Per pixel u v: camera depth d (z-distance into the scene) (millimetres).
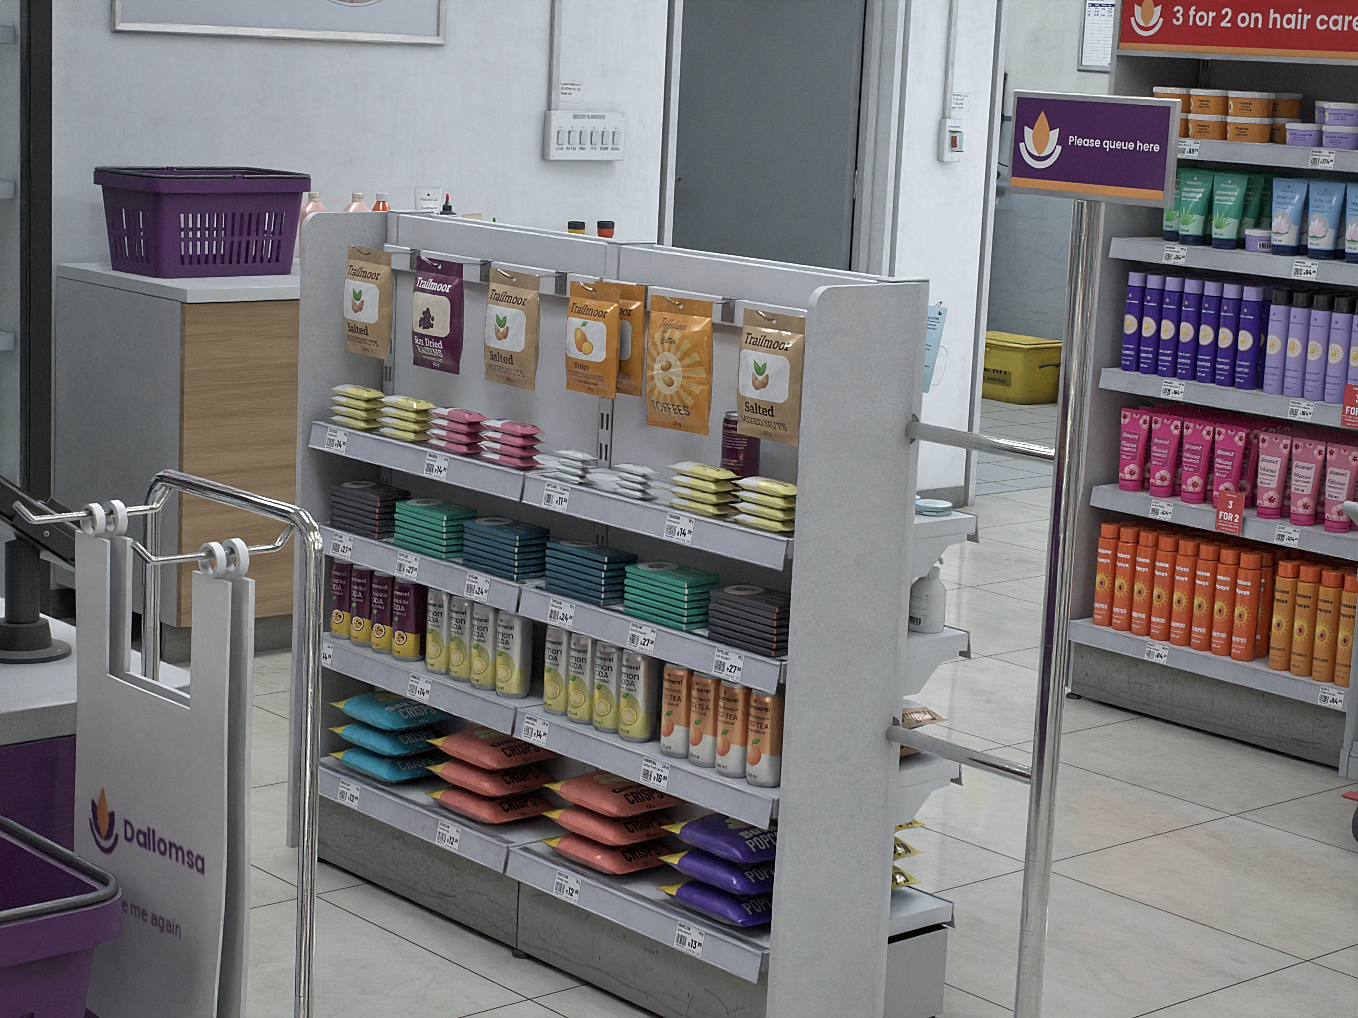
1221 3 5719
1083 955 4428
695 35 8685
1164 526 6077
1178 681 5935
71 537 2415
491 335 4210
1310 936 4581
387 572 4426
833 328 3640
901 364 3743
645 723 4030
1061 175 3524
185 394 5928
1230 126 5760
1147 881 4840
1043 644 3600
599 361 4020
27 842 2108
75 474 6325
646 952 4040
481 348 4459
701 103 8692
